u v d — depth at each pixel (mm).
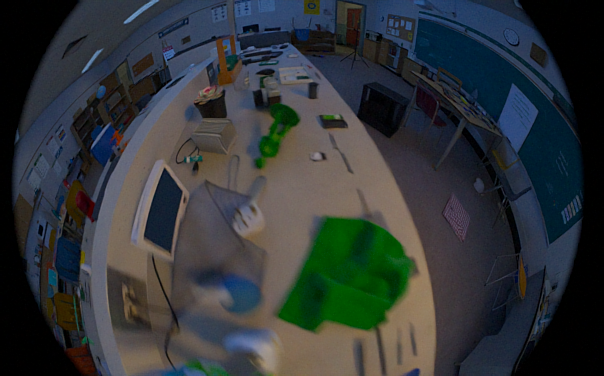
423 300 186
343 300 191
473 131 1584
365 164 360
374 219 286
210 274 229
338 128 432
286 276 237
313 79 643
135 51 1845
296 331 184
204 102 389
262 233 277
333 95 549
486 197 1122
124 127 2171
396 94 1343
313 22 3137
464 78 1302
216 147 361
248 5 2338
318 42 3733
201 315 185
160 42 2219
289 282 231
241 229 262
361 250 252
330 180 336
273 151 359
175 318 160
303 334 180
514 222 665
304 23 3156
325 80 640
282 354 157
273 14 2779
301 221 289
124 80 2756
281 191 323
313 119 454
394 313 185
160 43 2251
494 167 1203
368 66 3336
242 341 121
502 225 838
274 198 315
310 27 3287
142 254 215
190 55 1221
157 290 193
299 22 3115
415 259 230
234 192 317
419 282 209
